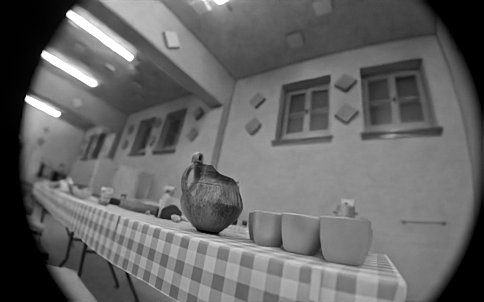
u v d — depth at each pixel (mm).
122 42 4301
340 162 3083
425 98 2940
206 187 693
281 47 3949
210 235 657
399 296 265
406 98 3118
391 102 3228
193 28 3788
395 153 2715
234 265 418
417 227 2285
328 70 3780
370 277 297
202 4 3200
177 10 3429
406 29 3004
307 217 523
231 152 4324
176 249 515
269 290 363
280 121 4145
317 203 3047
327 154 3233
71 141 10252
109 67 5118
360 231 422
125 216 736
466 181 2126
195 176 750
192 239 503
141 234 612
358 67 3470
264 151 3888
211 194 677
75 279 642
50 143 9316
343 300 298
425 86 2968
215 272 434
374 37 3323
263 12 3286
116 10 2606
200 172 735
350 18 3095
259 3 3138
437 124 2539
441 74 2675
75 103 6274
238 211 728
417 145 2592
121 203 1374
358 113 3195
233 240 620
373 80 3534
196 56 3995
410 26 2928
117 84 6019
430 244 2142
